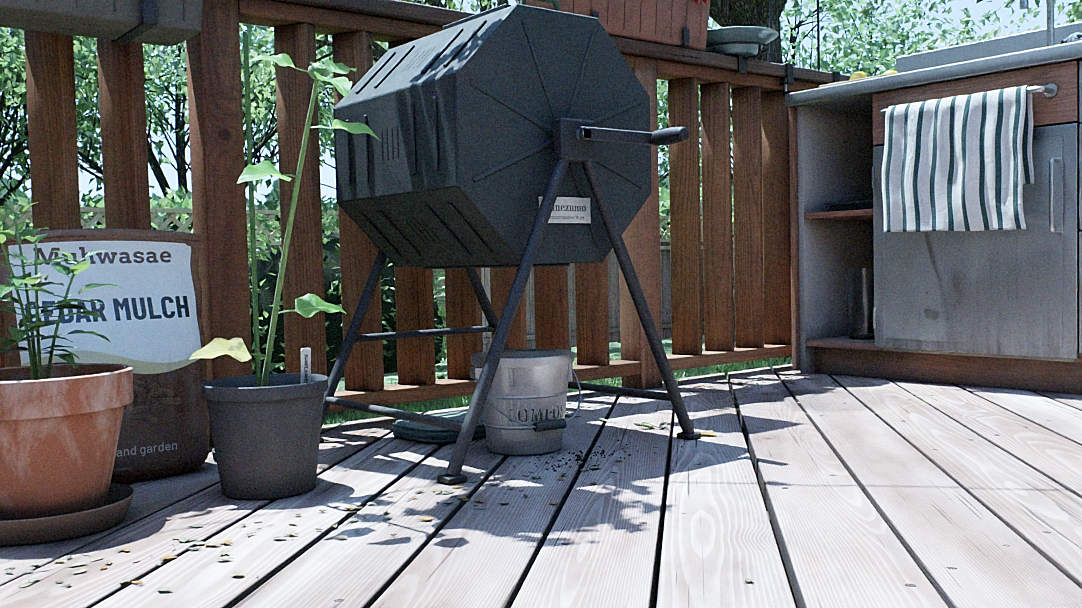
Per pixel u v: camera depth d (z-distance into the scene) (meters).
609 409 2.585
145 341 1.821
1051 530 1.366
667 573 1.218
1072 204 2.557
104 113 2.057
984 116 2.656
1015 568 1.205
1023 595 1.110
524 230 1.891
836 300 3.349
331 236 7.035
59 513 1.449
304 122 2.274
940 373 2.937
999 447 1.976
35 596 1.186
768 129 3.369
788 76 3.292
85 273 1.810
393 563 1.286
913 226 2.821
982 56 3.355
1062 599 1.094
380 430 2.329
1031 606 1.075
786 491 1.631
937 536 1.349
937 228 2.767
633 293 2.016
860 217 3.232
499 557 1.299
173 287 1.887
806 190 3.235
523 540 1.377
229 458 1.652
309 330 2.297
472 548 1.342
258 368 1.739
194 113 2.157
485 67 1.827
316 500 1.649
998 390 2.754
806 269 3.244
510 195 1.869
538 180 1.909
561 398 2.003
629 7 2.826
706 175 3.191
